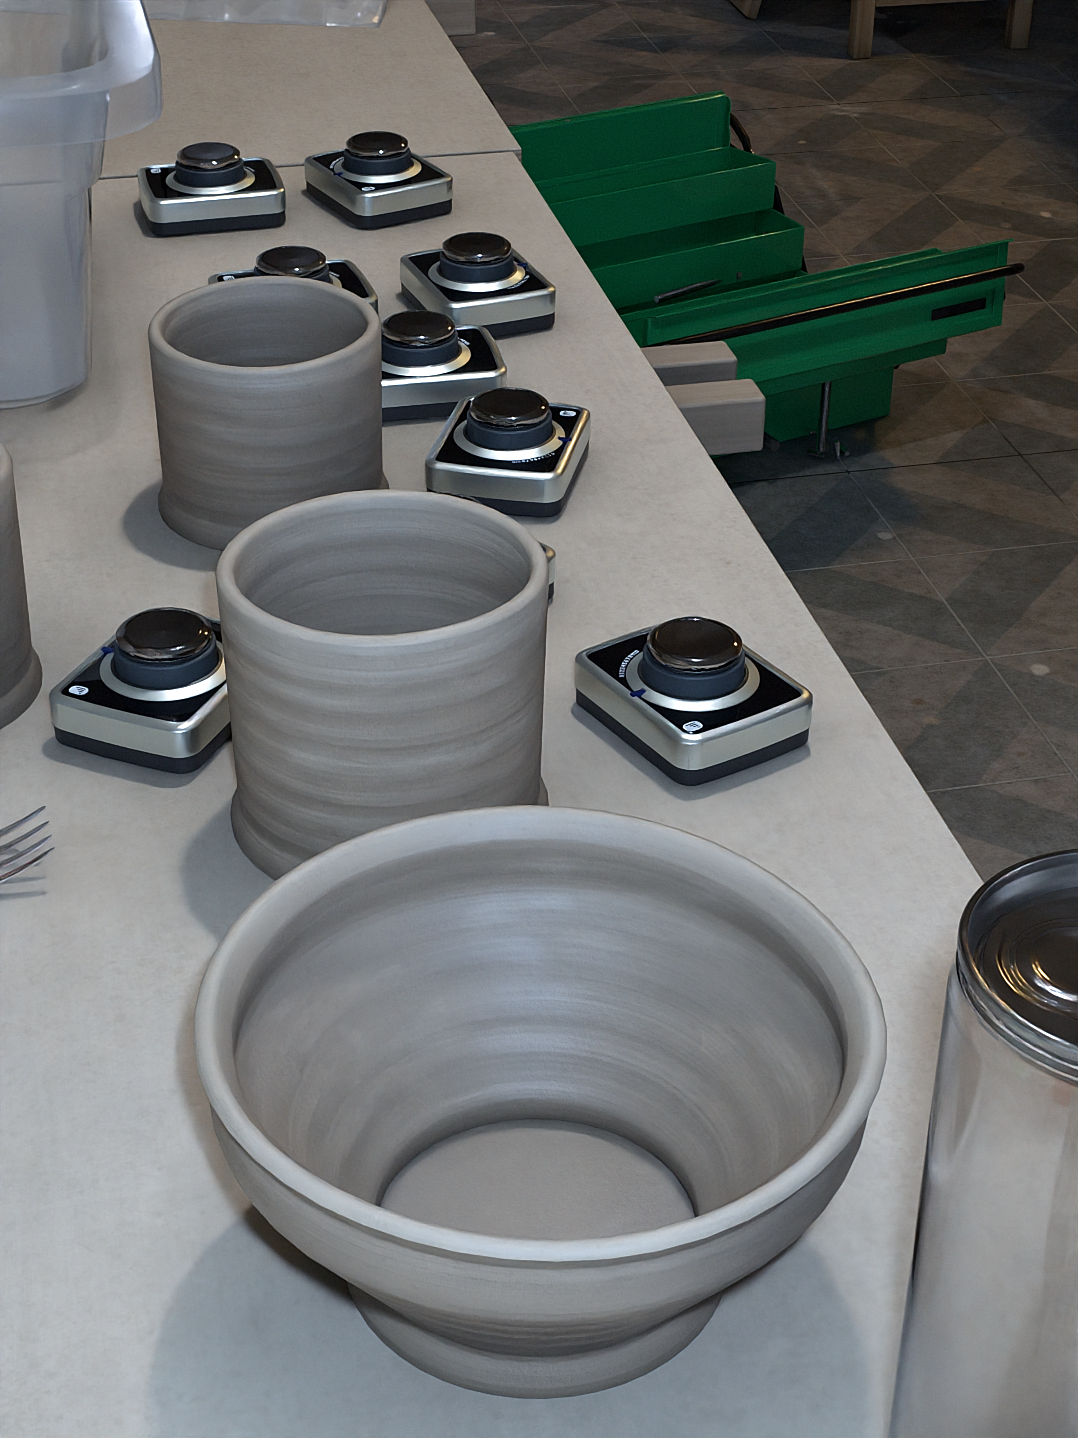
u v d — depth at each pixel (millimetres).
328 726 634
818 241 3401
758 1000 553
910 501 2713
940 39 4245
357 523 694
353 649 619
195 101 1261
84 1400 511
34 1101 592
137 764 718
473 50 4169
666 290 2905
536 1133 575
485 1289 457
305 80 1293
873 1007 509
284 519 680
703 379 1044
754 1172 530
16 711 741
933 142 3770
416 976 570
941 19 4352
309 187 1136
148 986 631
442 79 1296
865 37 4122
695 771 708
